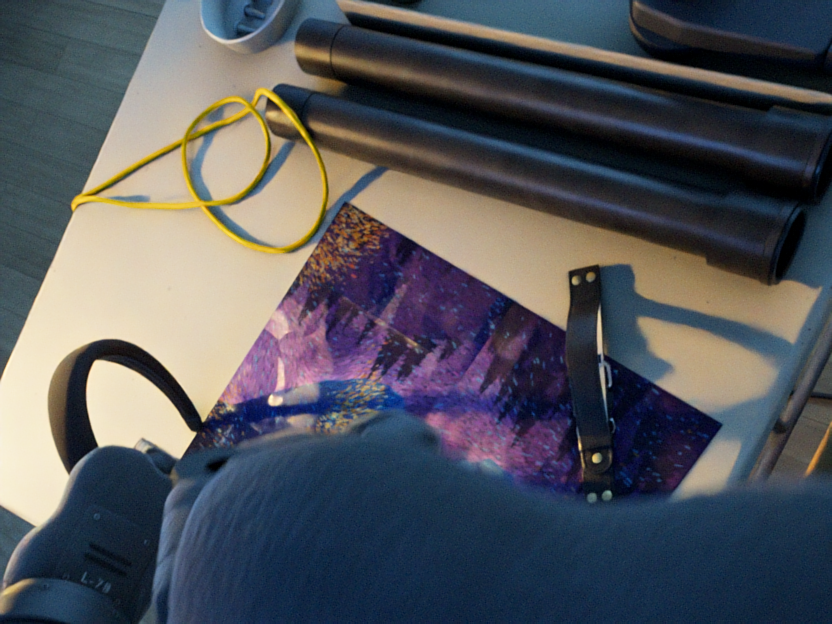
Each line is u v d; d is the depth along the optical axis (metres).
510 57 0.605
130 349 0.608
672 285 0.556
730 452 0.531
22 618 0.355
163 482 0.412
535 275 0.592
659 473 0.546
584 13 0.596
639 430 0.553
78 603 0.363
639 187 0.531
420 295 0.623
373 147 0.616
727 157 0.521
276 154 0.686
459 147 0.582
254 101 0.678
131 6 1.634
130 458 0.405
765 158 0.505
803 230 0.520
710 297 0.546
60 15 1.704
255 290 0.679
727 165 0.525
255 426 0.664
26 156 1.695
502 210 0.607
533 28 0.609
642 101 0.536
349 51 0.627
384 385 0.626
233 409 0.673
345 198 0.657
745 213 0.500
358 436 0.087
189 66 0.730
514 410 0.587
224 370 0.681
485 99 0.587
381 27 0.645
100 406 0.725
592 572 0.071
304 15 0.691
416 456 0.084
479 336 0.602
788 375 0.527
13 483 0.752
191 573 0.091
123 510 0.399
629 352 0.562
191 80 0.728
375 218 0.645
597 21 0.592
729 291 0.542
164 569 0.112
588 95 0.551
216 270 0.695
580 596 0.071
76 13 1.688
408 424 0.161
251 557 0.084
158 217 0.724
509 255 0.601
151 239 0.725
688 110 0.524
